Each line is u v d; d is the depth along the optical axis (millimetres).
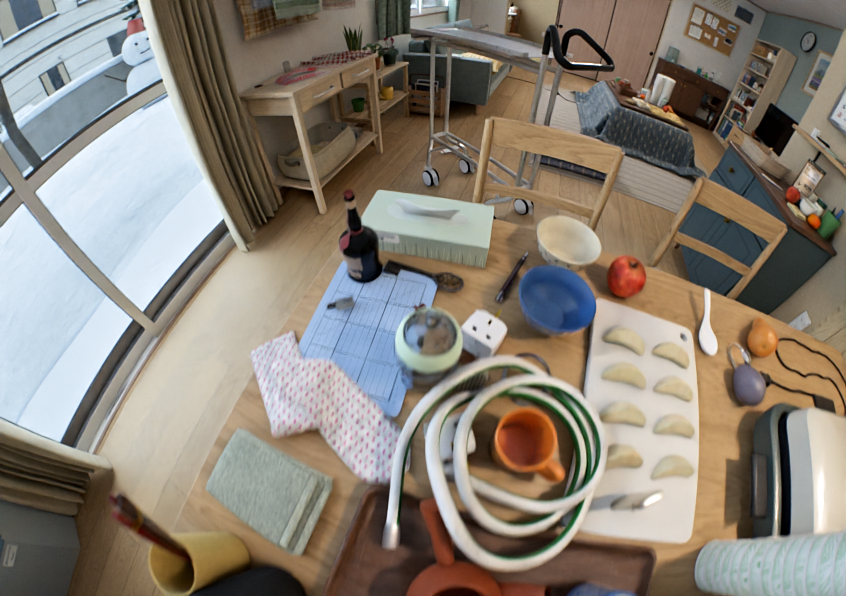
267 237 1594
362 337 443
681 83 3166
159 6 535
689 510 275
